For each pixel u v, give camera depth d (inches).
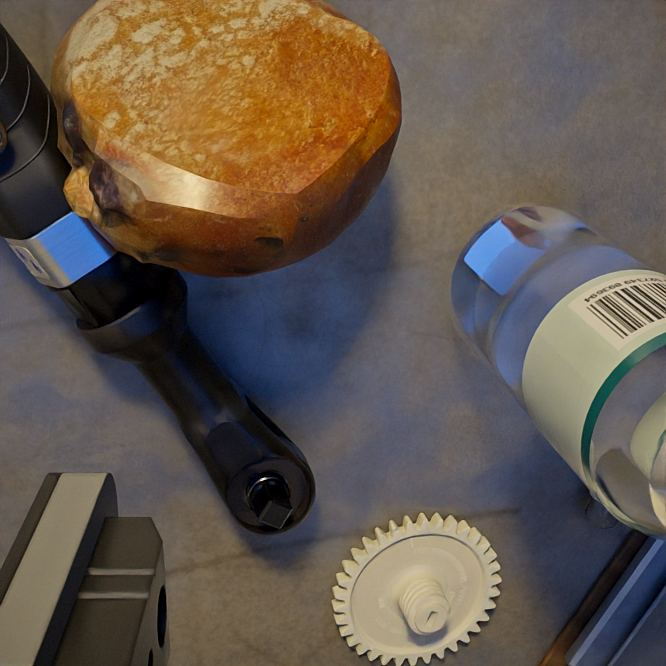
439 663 20.09
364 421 17.93
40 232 13.90
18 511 17.13
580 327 13.56
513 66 16.34
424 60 16.00
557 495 19.33
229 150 12.47
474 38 16.05
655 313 13.05
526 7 16.06
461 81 16.24
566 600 20.23
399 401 17.94
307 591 18.87
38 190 13.70
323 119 12.96
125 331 14.86
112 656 4.18
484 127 16.58
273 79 13.17
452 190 16.83
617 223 17.67
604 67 16.66
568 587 20.13
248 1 13.85
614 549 20.05
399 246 16.96
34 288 15.92
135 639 4.28
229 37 13.41
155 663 4.69
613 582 20.14
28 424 16.65
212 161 12.34
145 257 12.89
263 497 16.21
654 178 17.53
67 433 16.84
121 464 17.23
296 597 18.87
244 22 13.61
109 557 4.78
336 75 13.38
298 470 16.65
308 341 17.19
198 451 16.12
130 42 13.08
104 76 12.73
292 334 17.09
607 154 17.19
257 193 12.25
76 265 14.15
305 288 16.86
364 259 16.91
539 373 13.98
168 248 12.66
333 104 13.12
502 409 18.44
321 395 17.58
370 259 16.93
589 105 16.83
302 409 17.60
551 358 13.77
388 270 17.07
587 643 20.10
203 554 18.15
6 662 3.91
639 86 16.90
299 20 13.80
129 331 14.86
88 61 12.81
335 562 18.79
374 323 17.34
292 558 18.57
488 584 19.37
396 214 16.76
